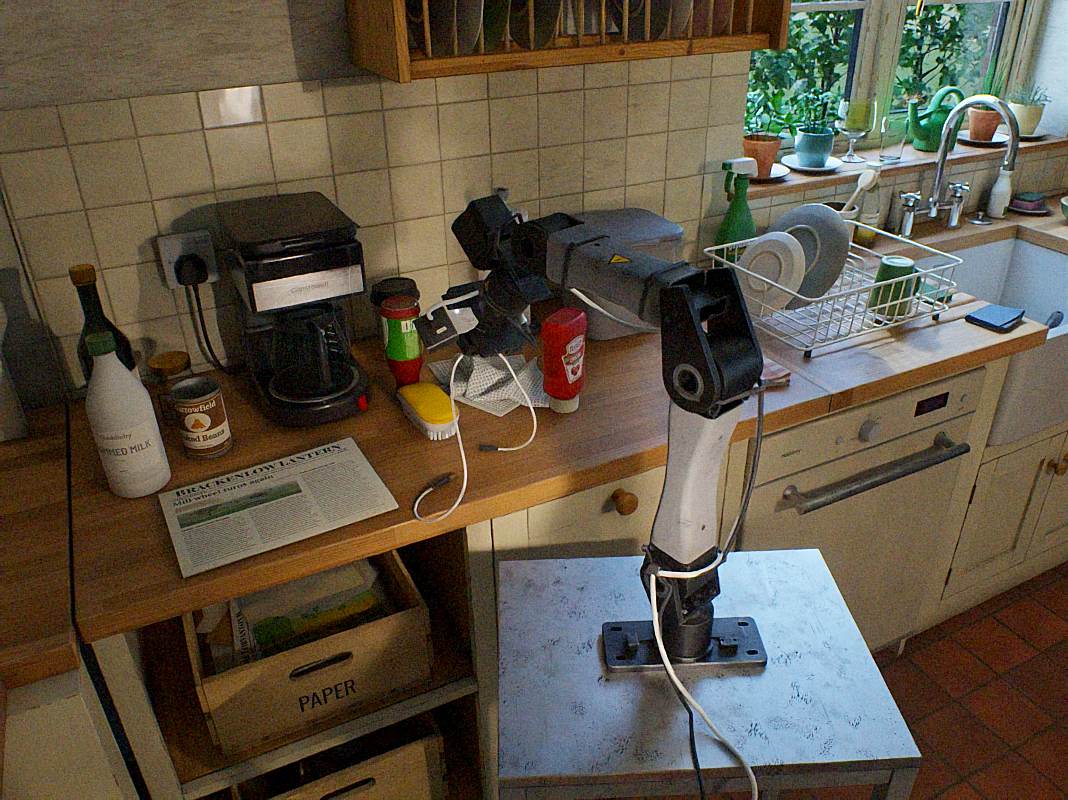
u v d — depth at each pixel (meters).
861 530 1.735
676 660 0.982
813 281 1.647
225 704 1.249
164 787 1.214
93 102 1.293
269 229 1.261
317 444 1.333
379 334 1.565
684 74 1.748
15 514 1.181
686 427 0.844
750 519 1.547
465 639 1.471
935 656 2.120
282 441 1.343
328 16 1.401
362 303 1.645
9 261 1.343
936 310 1.708
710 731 0.908
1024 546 2.143
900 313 1.674
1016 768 1.828
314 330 1.309
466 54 1.314
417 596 1.374
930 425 1.679
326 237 1.253
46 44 1.240
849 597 1.830
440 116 1.554
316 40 1.409
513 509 1.232
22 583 1.053
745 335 0.825
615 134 1.736
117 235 1.392
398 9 1.200
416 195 1.599
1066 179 2.494
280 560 1.089
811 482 1.583
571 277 0.893
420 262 1.663
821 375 1.510
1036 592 2.315
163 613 1.043
